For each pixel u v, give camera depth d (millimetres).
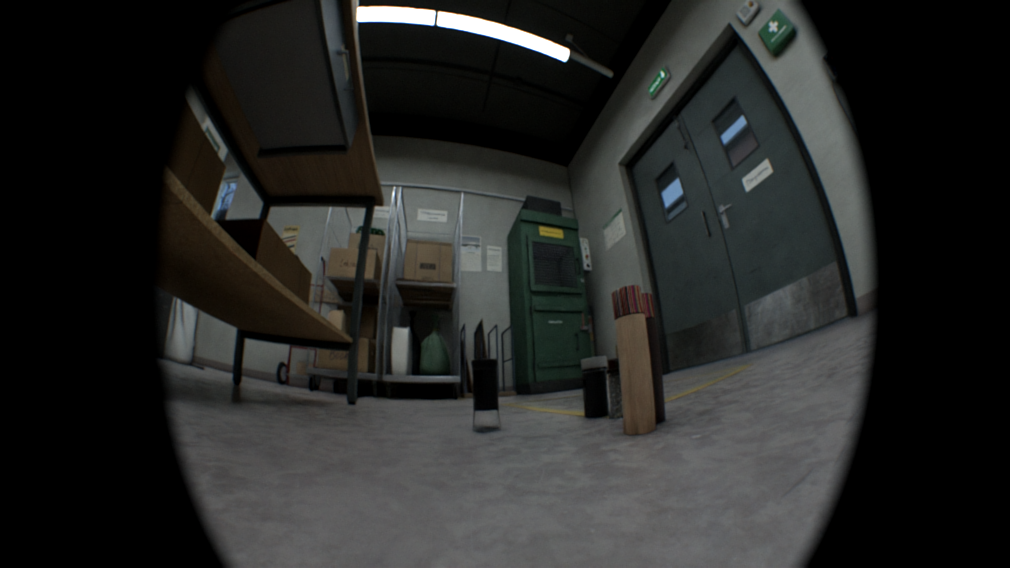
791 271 1155
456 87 3335
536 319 2720
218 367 1766
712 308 1900
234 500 69
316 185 1041
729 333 1705
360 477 179
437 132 3693
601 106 3316
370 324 2364
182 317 848
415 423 571
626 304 339
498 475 218
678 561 66
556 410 760
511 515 138
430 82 3190
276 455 165
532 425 518
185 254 222
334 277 1977
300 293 853
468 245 3370
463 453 303
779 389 241
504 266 3466
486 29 2060
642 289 2614
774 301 1298
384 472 204
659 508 111
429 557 91
